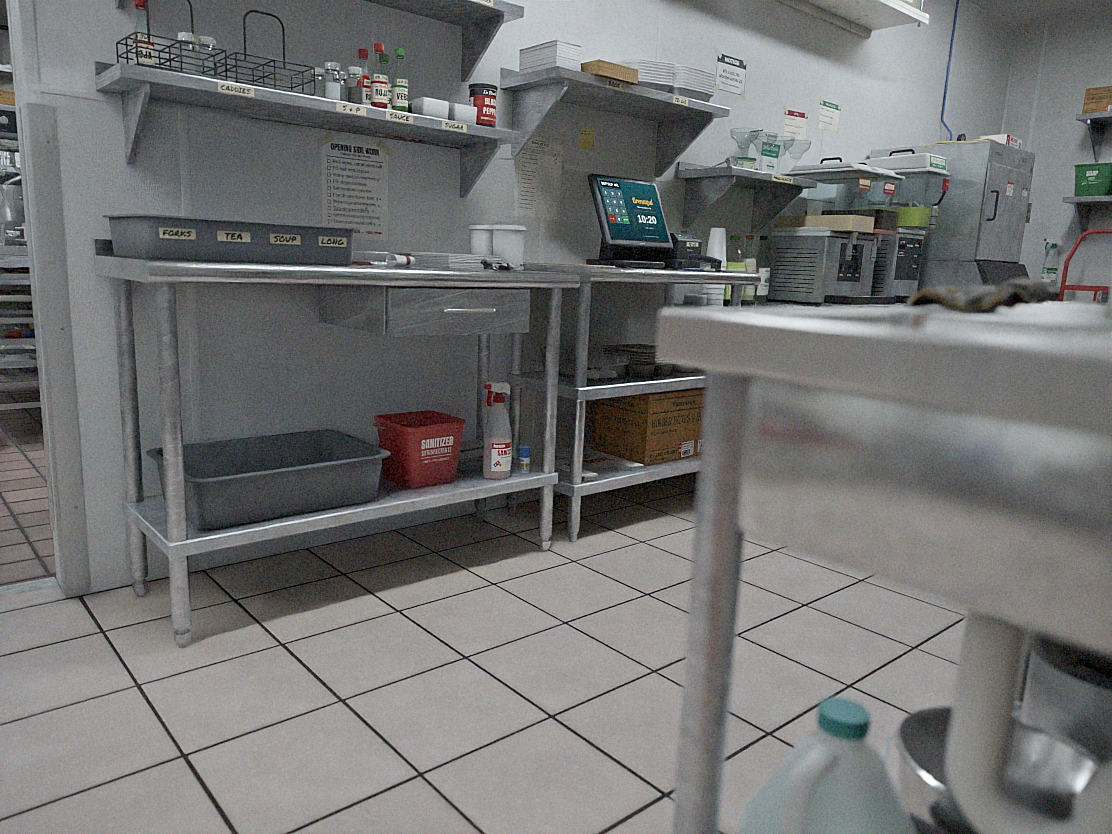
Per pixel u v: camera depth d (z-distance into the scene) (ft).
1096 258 16.073
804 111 12.515
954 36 15.155
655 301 11.038
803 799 2.187
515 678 5.867
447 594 7.276
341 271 6.262
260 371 7.625
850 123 13.400
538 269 8.573
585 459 9.476
